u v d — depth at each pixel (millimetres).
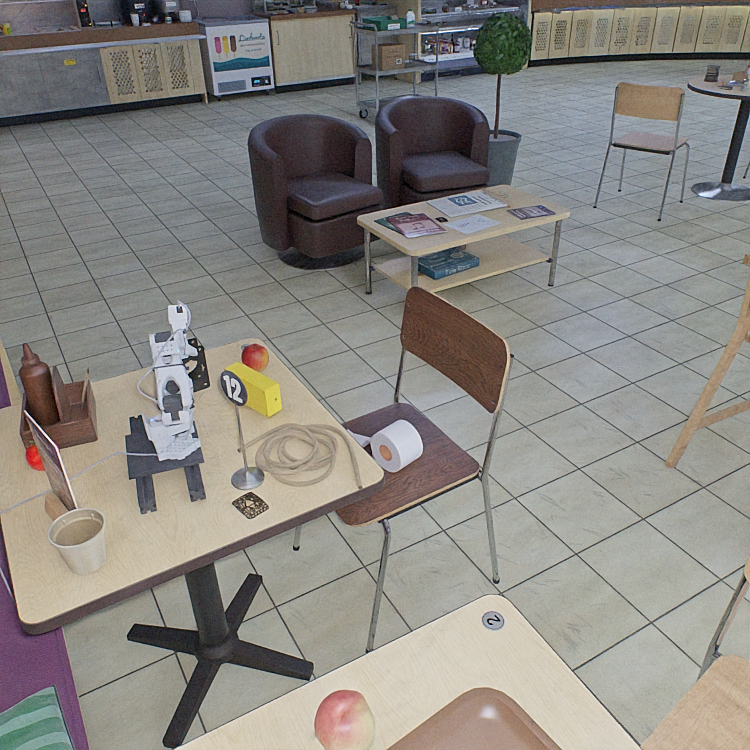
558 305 3630
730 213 4726
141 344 3375
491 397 1747
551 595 2055
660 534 2251
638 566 2141
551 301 3671
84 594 1167
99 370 3180
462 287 3837
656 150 4503
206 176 5712
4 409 1633
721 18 9713
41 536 1283
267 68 8322
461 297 3733
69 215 4975
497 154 4806
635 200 4990
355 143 4063
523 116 7291
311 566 2169
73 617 1149
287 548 2234
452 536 2263
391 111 4374
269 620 2001
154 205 5121
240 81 8232
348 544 2243
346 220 3905
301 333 3434
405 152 4607
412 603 2041
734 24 9927
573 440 2673
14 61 7080
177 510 1333
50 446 1183
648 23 9789
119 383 1718
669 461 2511
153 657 1907
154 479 1411
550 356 3200
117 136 6929
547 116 7268
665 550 2193
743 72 4728
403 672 1032
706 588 2065
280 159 3774
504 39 4411
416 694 1002
